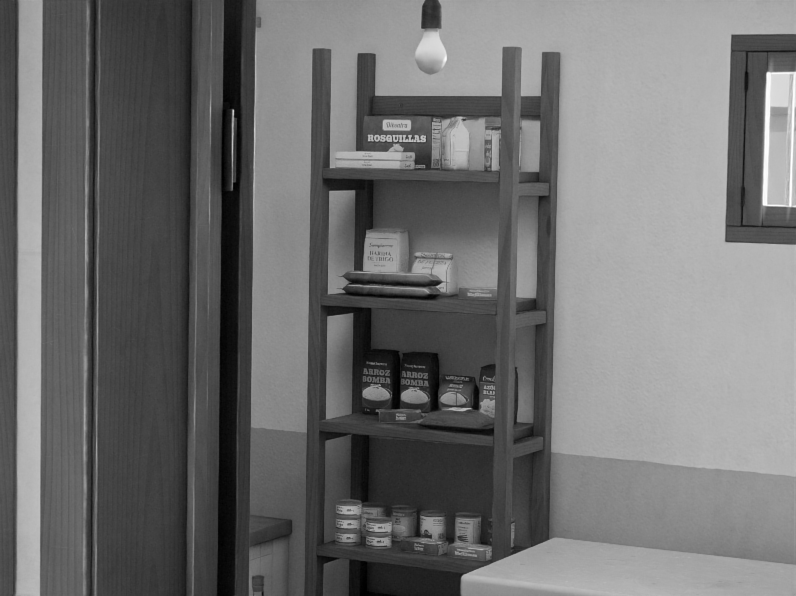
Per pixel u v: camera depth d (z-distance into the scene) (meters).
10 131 2.285
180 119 2.388
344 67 5.345
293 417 5.480
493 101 5.126
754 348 4.866
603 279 5.038
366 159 5.041
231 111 2.477
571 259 5.075
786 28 4.785
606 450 5.060
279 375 5.493
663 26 4.927
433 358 5.190
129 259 2.310
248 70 2.513
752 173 4.845
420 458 5.306
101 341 2.270
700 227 4.912
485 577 4.561
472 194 5.192
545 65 5.029
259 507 5.547
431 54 3.748
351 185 5.221
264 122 5.470
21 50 2.292
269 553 5.420
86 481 2.269
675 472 4.978
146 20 2.316
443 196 5.231
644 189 4.974
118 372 2.302
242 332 2.533
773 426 4.855
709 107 4.884
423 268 5.147
